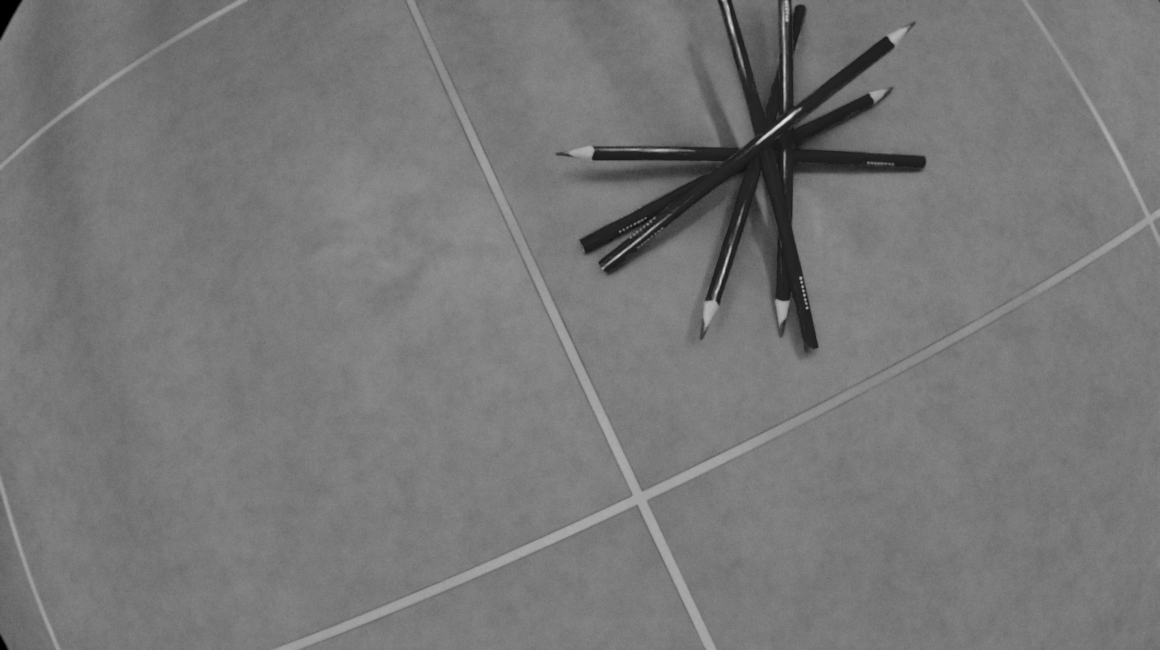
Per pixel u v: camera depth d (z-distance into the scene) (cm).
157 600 29.4
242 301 31.7
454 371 31.1
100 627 29.1
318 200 32.4
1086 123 33.0
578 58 33.4
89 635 29.0
